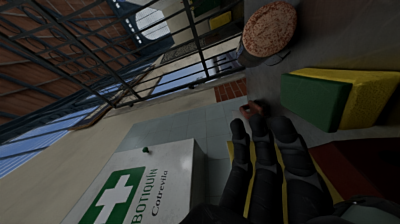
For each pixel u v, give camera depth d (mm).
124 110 1666
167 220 319
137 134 962
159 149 526
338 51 147
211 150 605
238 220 64
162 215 331
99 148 1172
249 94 568
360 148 116
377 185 104
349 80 120
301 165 74
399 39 111
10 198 1051
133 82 2700
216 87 1273
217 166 531
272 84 311
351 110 127
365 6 124
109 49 8654
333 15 147
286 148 82
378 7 118
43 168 1232
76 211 444
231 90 1121
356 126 135
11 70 4753
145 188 408
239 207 76
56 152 1408
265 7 193
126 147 878
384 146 113
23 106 4429
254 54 210
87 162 1063
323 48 162
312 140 221
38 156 1473
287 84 188
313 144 222
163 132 862
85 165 1040
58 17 7018
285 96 202
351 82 118
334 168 131
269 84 328
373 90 116
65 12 7438
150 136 880
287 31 191
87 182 879
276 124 82
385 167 108
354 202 55
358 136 151
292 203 65
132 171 484
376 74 115
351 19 133
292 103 188
